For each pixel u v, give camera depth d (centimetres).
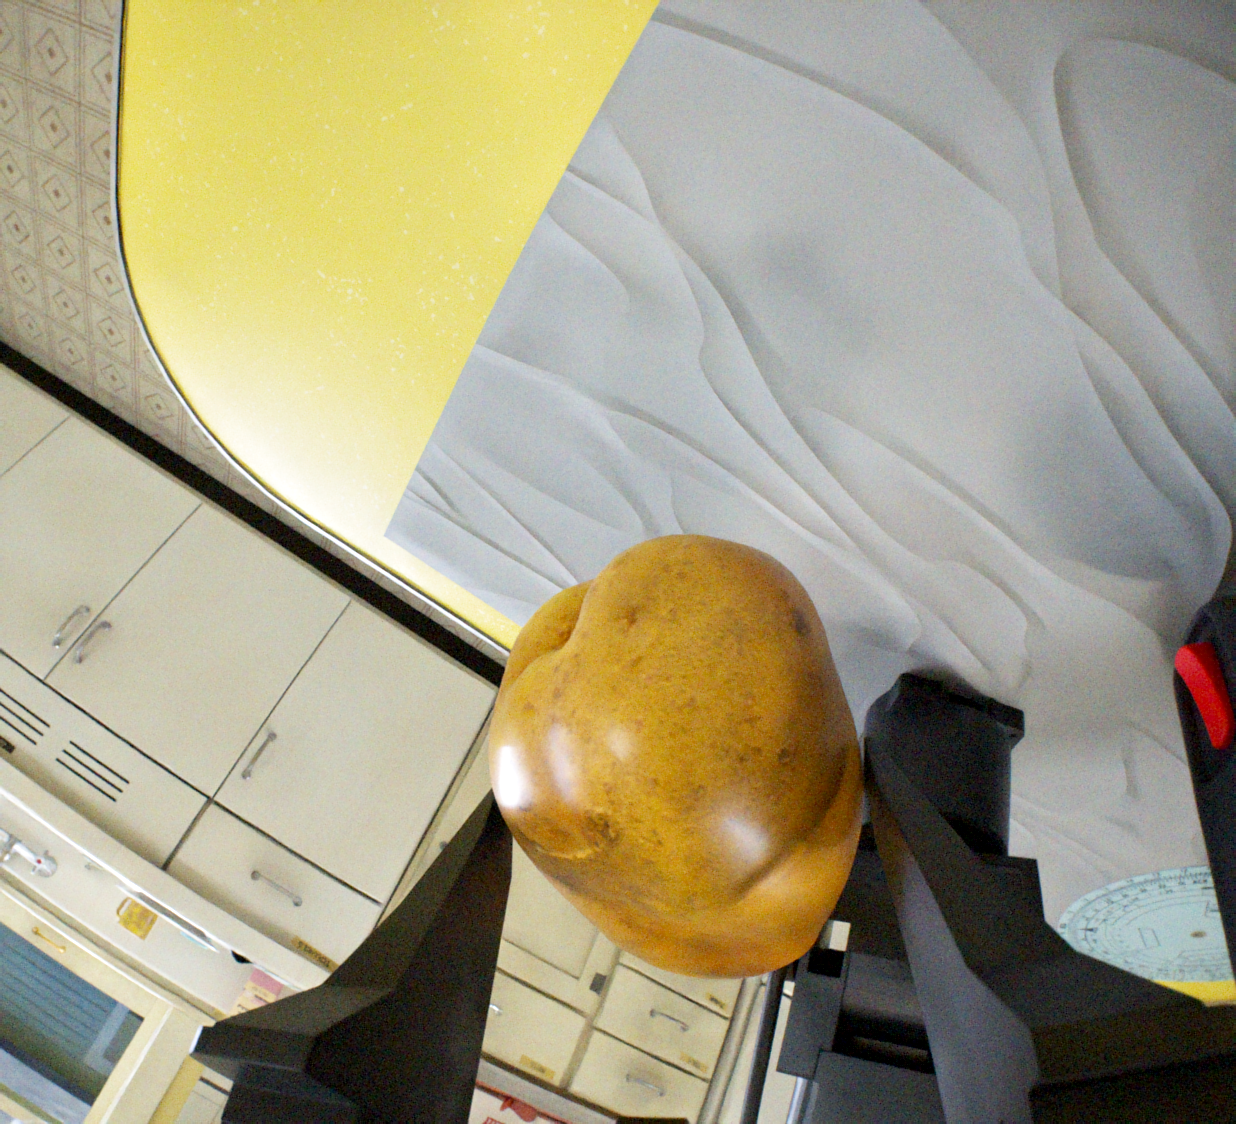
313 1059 9.7
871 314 15.6
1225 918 10.4
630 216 16.5
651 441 21.9
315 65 16.1
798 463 20.0
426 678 160.0
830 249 14.9
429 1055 12.5
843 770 11.8
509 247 18.8
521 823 13.5
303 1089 10.5
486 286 20.2
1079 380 13.9
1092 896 28.4
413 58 15.1
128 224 23.2
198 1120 155.3
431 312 21.7
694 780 10.5
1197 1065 5.2
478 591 32.5
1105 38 8.3
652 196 15.8
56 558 137.6
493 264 19.4
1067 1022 6.0
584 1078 136.5
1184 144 8.9
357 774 145.4
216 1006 163.5
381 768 147.8
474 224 18.6
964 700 23.1
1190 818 21.7
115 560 142.7
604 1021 143.2
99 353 148.4
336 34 15.1
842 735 11.7
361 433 27.6
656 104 13.9
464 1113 13.4
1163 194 9.8
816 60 11.6
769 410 19.1
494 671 177.4
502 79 14.8
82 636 133.9
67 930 159.4
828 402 18.0
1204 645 12.7
